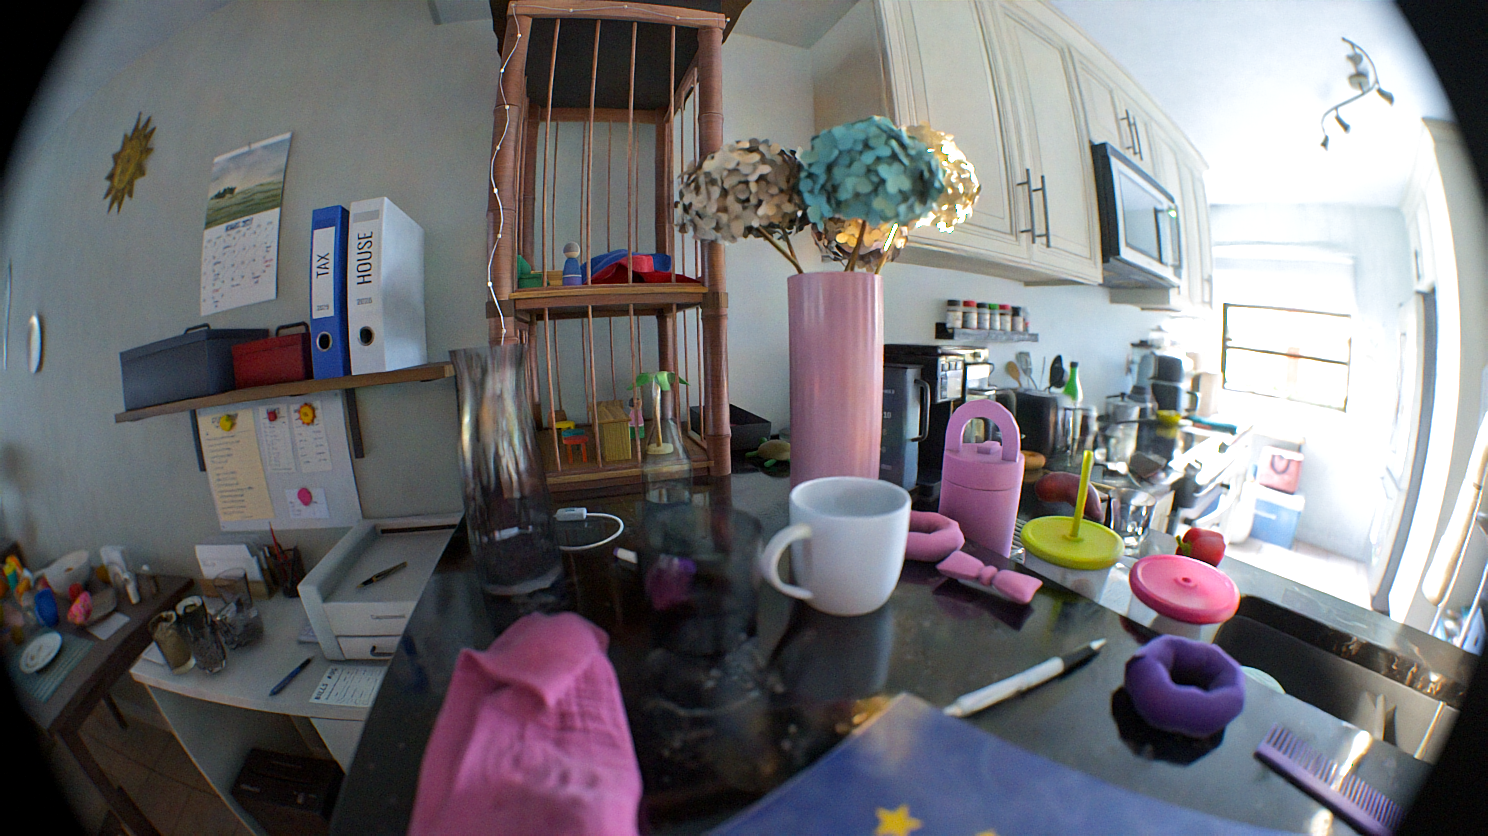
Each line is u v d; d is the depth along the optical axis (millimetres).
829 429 441
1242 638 381
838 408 434
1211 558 458
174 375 424
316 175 678
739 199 360
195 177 502
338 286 563
